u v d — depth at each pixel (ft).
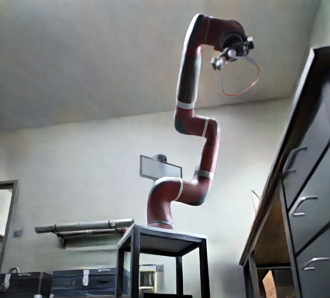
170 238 3.857
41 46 7.300
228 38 2.785
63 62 7.749
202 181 4.365
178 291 4.604
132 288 3.320
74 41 7.196
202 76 8.284
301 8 6.575
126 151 9.271
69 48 7.370
